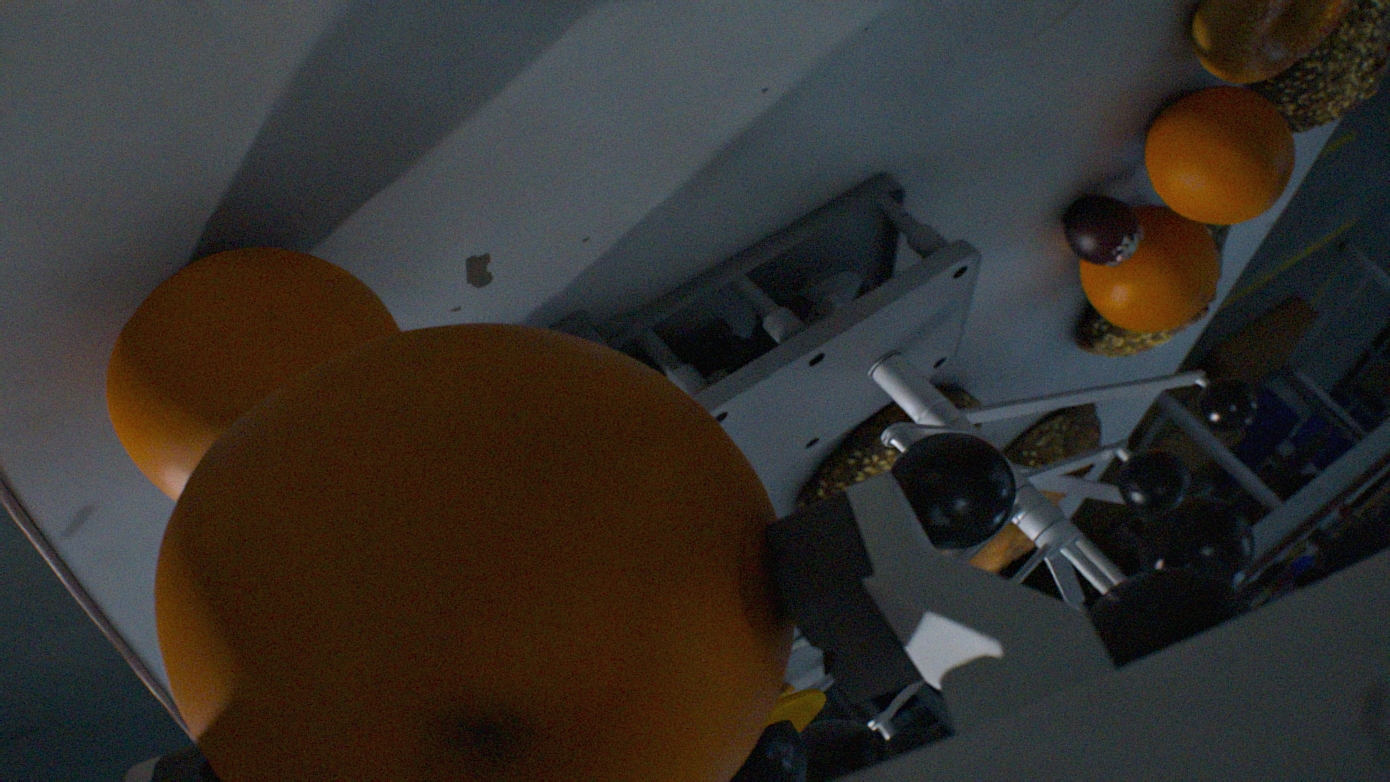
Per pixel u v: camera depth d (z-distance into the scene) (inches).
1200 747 3.30
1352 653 3.30
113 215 11.09
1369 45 23.32
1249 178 21.90
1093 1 18.55
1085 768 3.42
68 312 11.63
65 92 9.77
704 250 17.68
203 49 10.31
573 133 14.10
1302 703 3.26
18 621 66.59
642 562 4.83
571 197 15.00
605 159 14.81
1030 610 4.41
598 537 4.78
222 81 10.70
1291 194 33.33
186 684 5.05
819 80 16.06
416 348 5.39
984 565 41.53
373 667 4.61
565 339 5.66
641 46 13.61
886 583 4.90
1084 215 23.75
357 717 4.64
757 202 17.51
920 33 16.54
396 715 4.65
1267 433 210.65
